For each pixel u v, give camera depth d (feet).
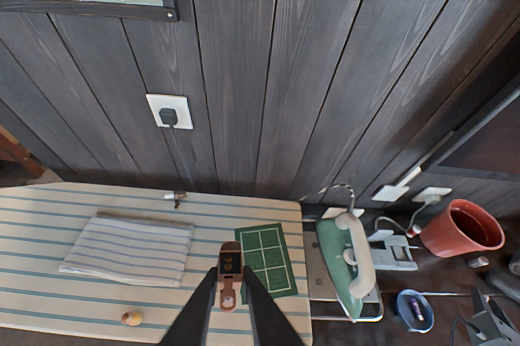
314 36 1.052
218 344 1.265
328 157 1.805
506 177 1.475
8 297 1.280
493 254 2.245
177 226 1.690
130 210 1.772
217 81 1.276
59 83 1.310
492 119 1.073
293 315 1.401
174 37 1.080
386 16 0.965
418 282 1.985
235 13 0.984
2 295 1.282
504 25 0.954
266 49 1.115
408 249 2.198
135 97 1.386
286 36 1.058
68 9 0.930
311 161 1.858
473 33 0.994
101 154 1.891
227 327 1.323
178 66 1.207
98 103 1.437
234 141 1.693
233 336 1.296
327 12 0.965
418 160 1.784
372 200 2.366
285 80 1.253
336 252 1.538
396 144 1.645
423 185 2.084
